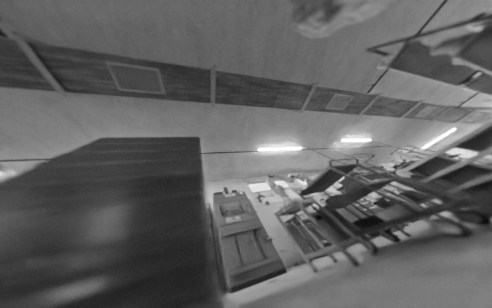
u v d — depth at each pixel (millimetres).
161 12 1294
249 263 1505
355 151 4595
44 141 1907
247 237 1791
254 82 1695
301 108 2172
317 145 3729
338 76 2281
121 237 437
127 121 1982
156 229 473
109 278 338
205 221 525
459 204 1047
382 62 1122
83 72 1243
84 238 425
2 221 453
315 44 1829
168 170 843
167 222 503
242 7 1401
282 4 1458
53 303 291
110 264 364
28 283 318
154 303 304
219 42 1566
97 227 463
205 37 1504
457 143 1241
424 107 3052
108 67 1254
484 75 1406
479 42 732
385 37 1988
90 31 1275
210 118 2282
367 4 658
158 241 432
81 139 2014
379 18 1784
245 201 2435
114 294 312
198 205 598
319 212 1455
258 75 1949
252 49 1696
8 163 2015
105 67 1254
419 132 4712
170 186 702
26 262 361
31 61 1099
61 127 1827
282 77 2058
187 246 423
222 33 1514
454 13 1973
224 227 1902
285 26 1605
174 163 930
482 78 1436
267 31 1599
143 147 1166
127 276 344
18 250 379
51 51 1103
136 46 1425
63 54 1131
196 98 1667
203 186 732
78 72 1235
